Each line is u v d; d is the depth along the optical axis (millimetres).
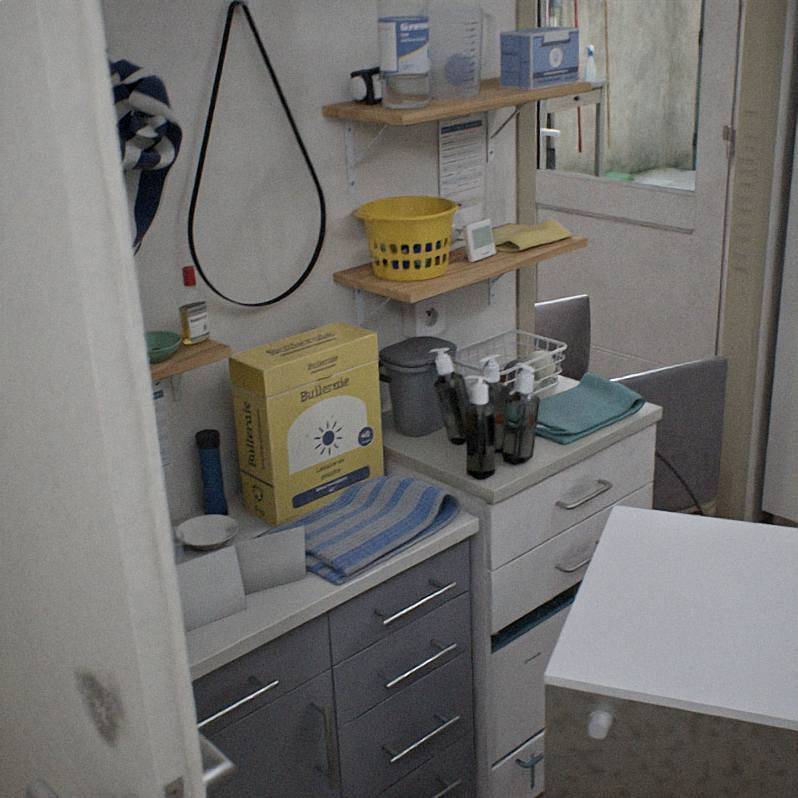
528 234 2243
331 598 1789
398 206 2164
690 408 3019
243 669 1724
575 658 1598
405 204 2165
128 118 1684
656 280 4263
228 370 2034
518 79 2125
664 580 1778
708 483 3147
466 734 2177
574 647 1623
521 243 2216
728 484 3500
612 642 1630
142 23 1750
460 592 2048
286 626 1736
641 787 1581
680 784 1556
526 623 2321
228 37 1838
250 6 1874
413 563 1905
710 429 3079
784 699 1496
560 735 1596
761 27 2990
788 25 3025
